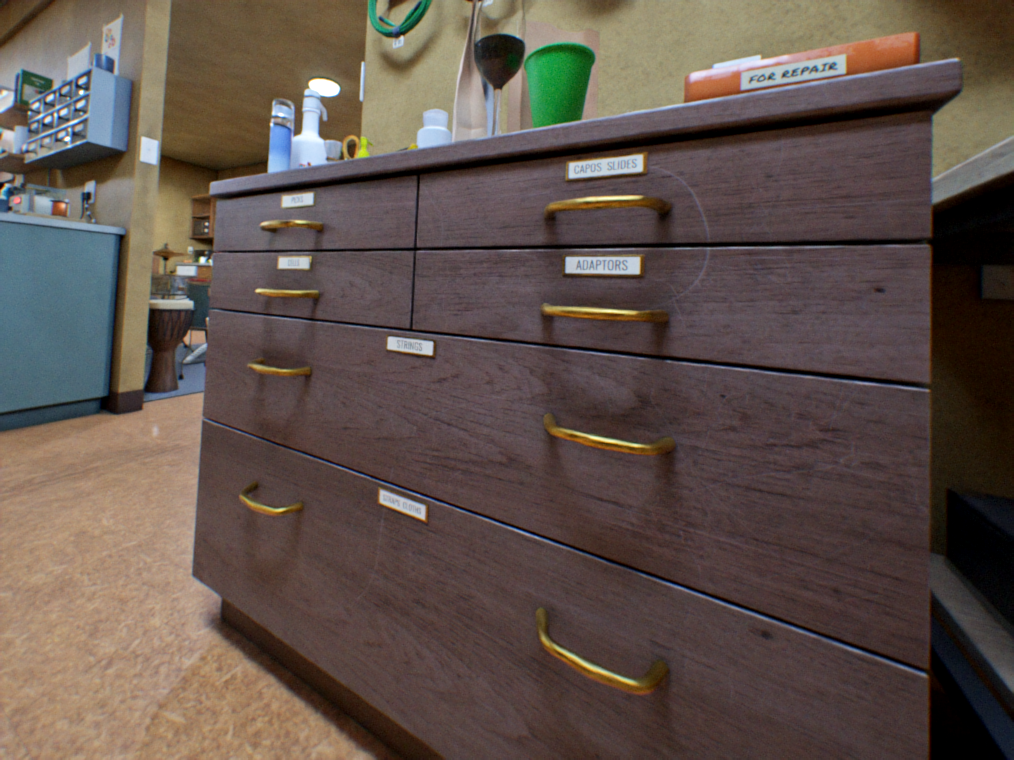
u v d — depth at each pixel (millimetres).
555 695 427
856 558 319
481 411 486
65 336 1817
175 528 1076
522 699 444
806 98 343
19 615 782
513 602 454
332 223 628
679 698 372
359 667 557
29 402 1723
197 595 851
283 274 679
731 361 366
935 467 614
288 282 672
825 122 355
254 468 691
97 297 1910
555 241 452
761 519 350
